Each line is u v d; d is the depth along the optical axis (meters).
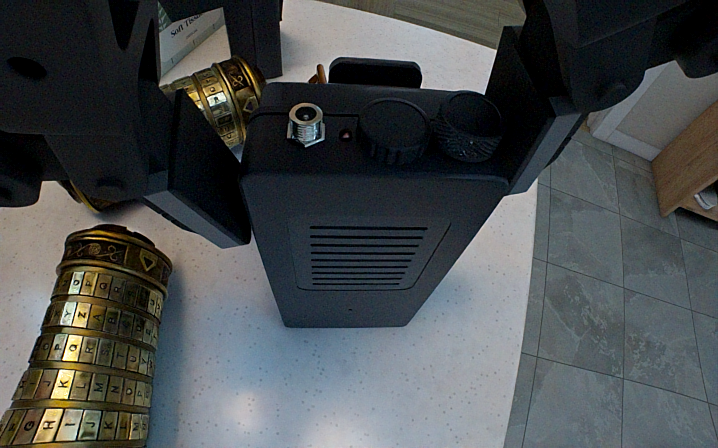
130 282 0.127
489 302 0.184
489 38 1.702
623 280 1.087
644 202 1.277
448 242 0.097
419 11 1.754
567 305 1.023
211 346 0.157
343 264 0.107
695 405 0.891
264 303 0.171
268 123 0.075
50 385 0.098
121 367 0.113
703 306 1.066
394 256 0.103
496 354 0.170
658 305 1.051
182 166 0.063
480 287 0.187
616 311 1.027
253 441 0.139
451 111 0.070
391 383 0.159
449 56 0.286
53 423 0.093
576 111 0.058
